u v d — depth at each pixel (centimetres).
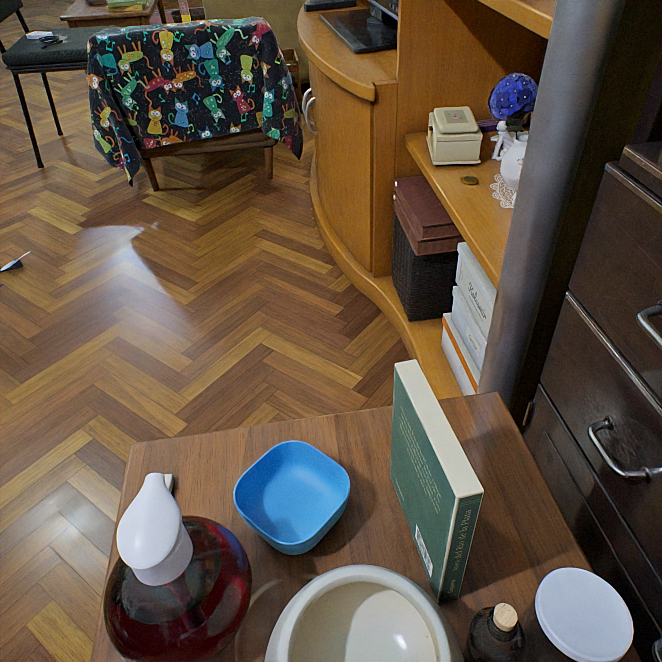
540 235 61.2
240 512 50.4
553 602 39.5
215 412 139.3
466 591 48.6
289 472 57.7
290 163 252.5
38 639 100.7
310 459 56.9
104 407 142.5
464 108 126.4
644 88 59.7
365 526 53.6
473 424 62.5
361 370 148.1
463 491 37.0
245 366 151.5
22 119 311.4
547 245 62.2
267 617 47.7
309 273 184.4
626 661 44.2
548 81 52.0
